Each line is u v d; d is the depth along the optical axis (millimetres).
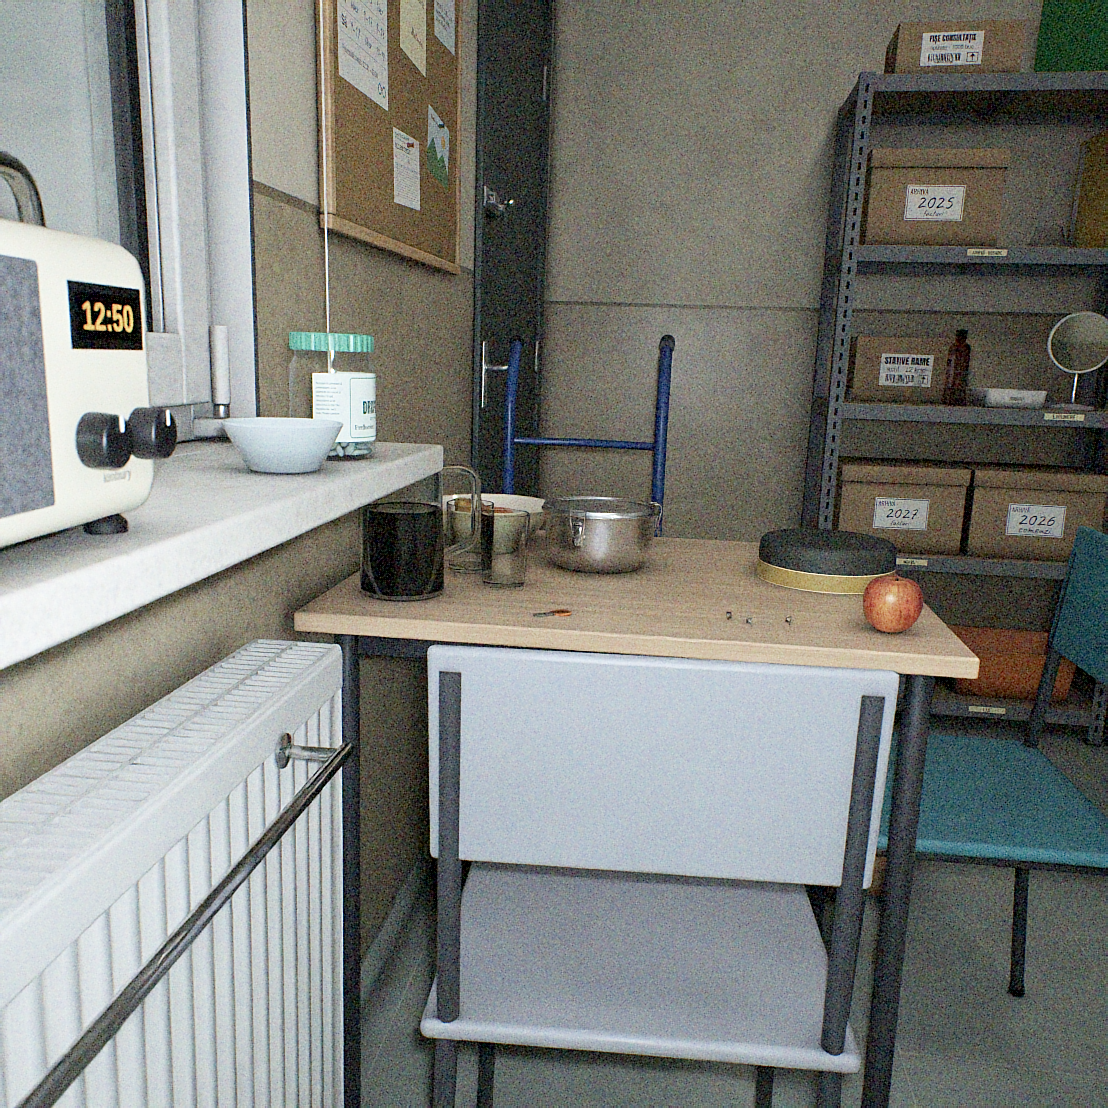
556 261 3219
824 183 3073
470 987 964
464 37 1949
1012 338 3093
